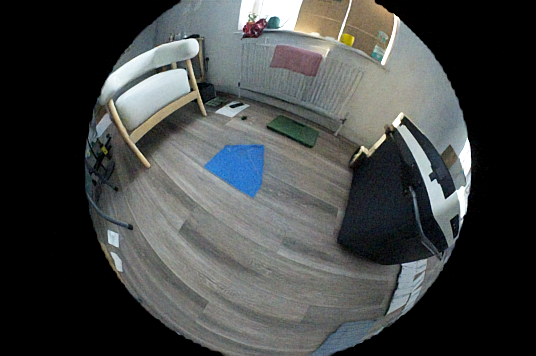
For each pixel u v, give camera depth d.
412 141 0.263
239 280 0.308
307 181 0.634
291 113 1.091
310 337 0.144
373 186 0.426
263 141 0.764
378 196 0.359
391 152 0.390
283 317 0.228
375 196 0.377
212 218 0.430
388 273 0.331
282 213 0.505
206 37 0.681
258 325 0.191
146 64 0.301
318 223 0.500
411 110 0.508
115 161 0.391
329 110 0.849
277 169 0.647
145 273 0.171
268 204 0.519
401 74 0.388
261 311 0.239
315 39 0.529
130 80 0.254
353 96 0.734
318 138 0.908
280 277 0.339
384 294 0.245
